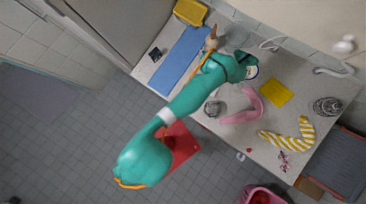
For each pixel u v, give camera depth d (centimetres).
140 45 97.6
